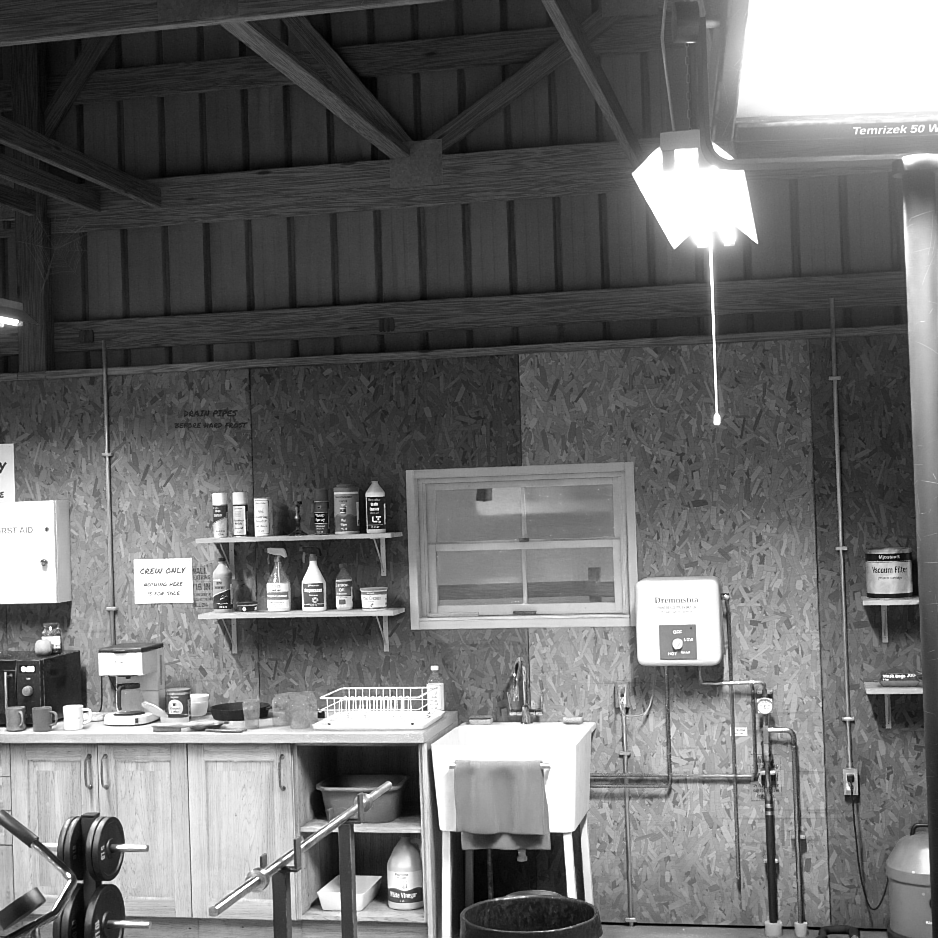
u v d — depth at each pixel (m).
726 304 6.663
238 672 6.997
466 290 6.954
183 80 7.195
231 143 7.183
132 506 7.113
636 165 6.589
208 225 7.221
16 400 7.241
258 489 6.987
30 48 7.261
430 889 6.203
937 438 1.205
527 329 6.881
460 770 6.068
